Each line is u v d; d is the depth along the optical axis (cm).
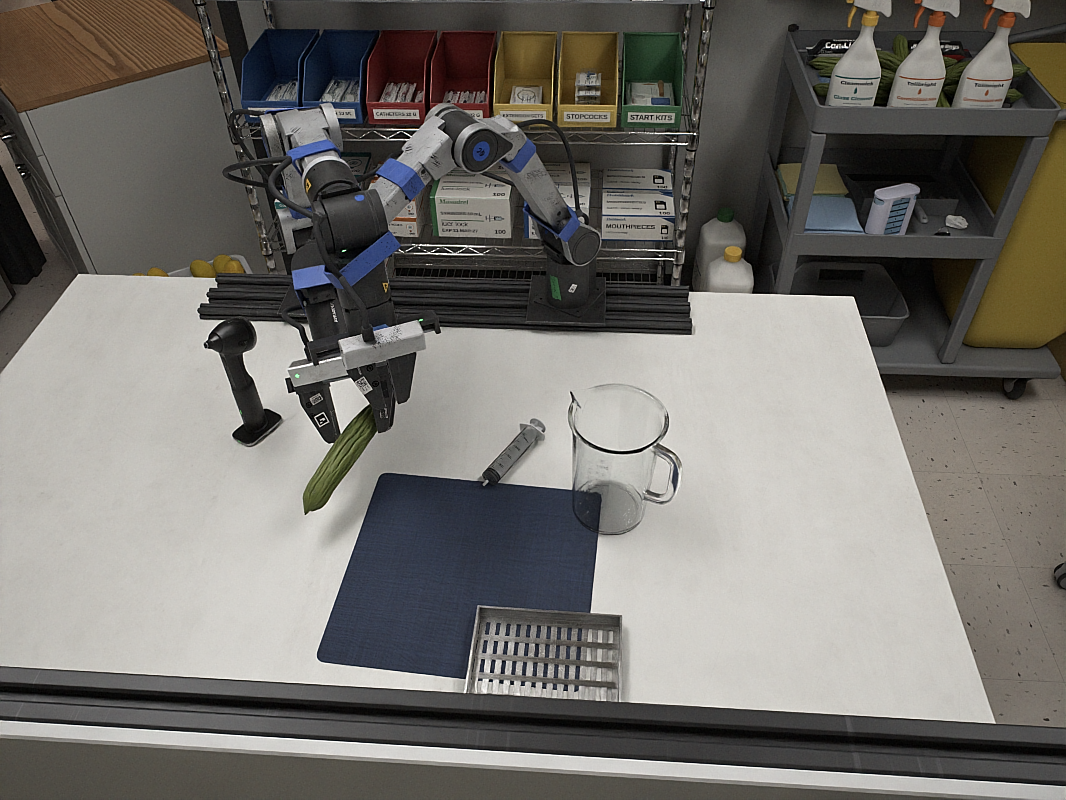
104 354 138.5
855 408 126.9
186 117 255.5
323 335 107.7
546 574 106.2
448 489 116.5
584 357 136.2
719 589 104.5
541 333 140.8
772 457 120.1
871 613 101.7
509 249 280.9
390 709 29.6
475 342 139.3
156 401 130.3
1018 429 243.5
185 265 281.2
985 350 244.0
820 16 224.9
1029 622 198.5
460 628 100.9
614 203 228.2
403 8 230.0
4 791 32.4
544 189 122.5
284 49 223.9
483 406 128.4
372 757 28.3
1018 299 229.2
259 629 101.4
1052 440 240.2
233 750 28.5
